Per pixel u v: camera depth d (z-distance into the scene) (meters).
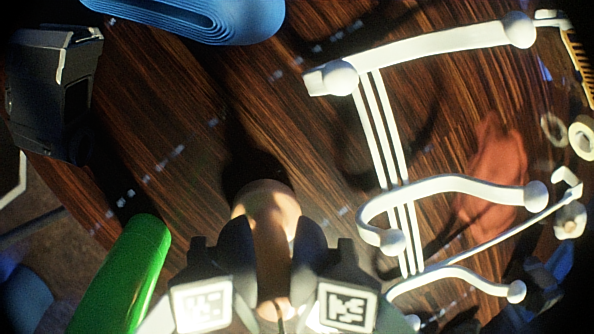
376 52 0.154
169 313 0.074
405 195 0.191
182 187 0.184
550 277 0.229
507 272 0.281
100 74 0.148
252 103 0.172
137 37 0.145
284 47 0.162
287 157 0.187
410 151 0.197
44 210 0.909
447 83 0.183
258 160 0.185
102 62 0.146
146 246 0.156
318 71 0.127
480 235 0.242
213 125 0.173
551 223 0.270
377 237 0.163
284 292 0.109
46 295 0.999
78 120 0.141
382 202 0.193
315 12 0.156
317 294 0.093
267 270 0.121
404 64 0.174
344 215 0.208
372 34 0.165
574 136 0.212
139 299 0.123
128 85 0.155
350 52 0.168
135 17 0.117
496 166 0.216
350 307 0.082
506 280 0.271
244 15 0.111
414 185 0.187
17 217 0.891
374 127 0.187
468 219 0.230
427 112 0.189
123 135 0.166
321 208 0.203
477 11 0.163
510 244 0.260
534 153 0.220
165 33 0.148
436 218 0.223
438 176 0.182
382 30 0.164
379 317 0.080
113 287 0.113
